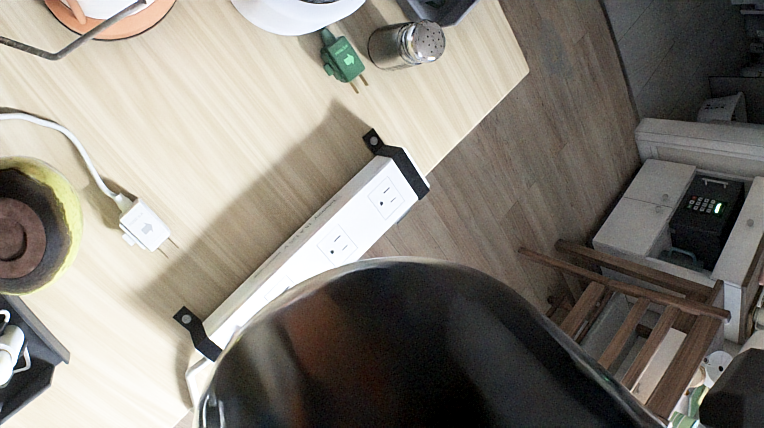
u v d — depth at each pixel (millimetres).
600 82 1852
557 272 1637
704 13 2417
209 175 374
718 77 2513
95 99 309
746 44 3014
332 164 436
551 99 1687
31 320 295
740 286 1354
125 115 325
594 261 1713
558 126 1741
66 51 209
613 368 1492
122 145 328
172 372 386
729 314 1010
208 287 392
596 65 1815
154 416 383
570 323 1378
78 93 301
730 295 1424
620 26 1874
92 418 348
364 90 438
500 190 1626
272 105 391
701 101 2557
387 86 450
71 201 245
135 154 336
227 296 404
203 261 385
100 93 310
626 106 2010
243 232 401
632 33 1942
